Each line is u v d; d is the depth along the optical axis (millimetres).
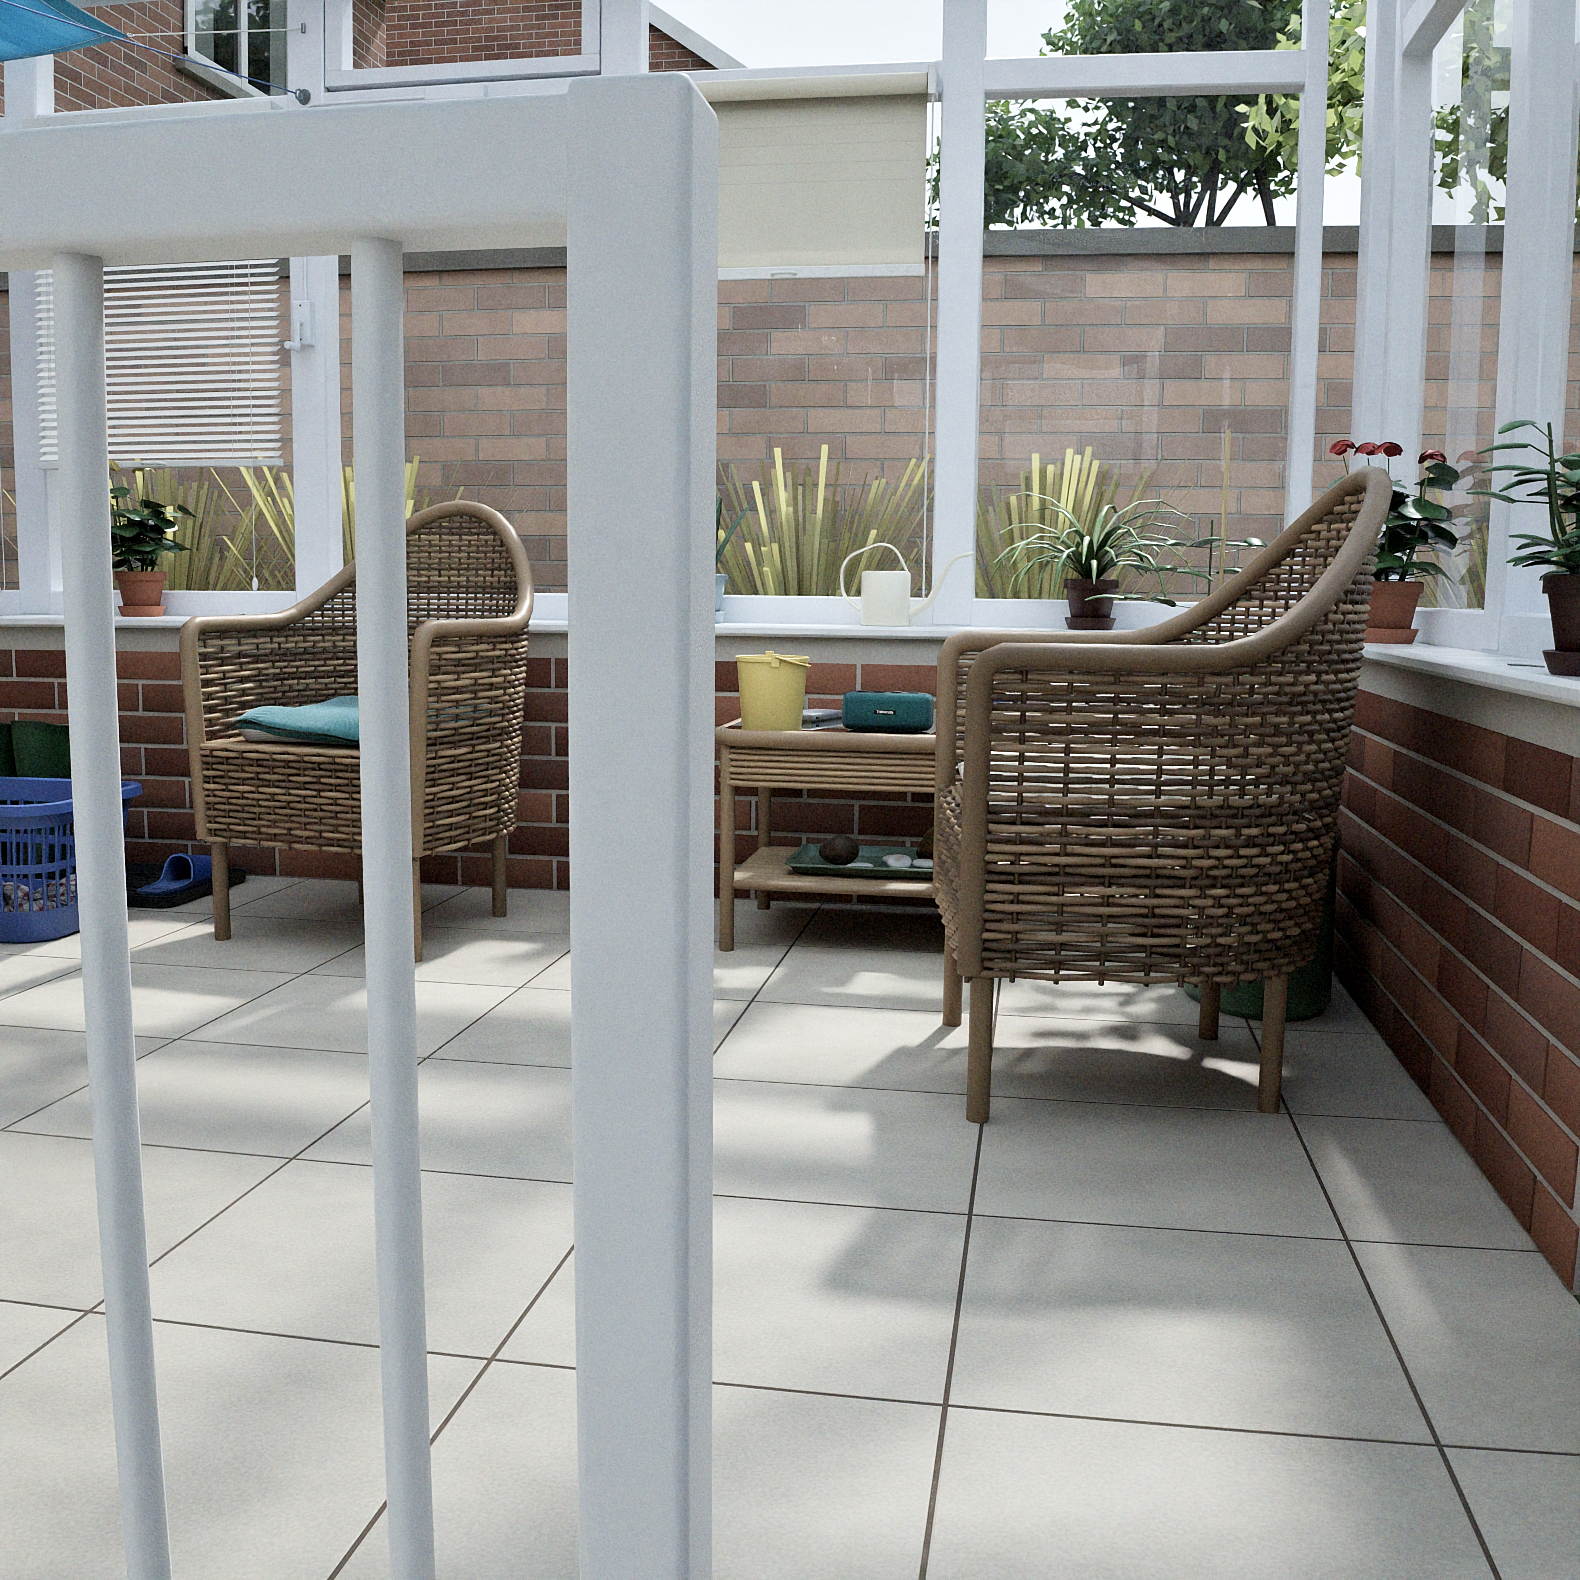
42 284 3517
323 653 3139
